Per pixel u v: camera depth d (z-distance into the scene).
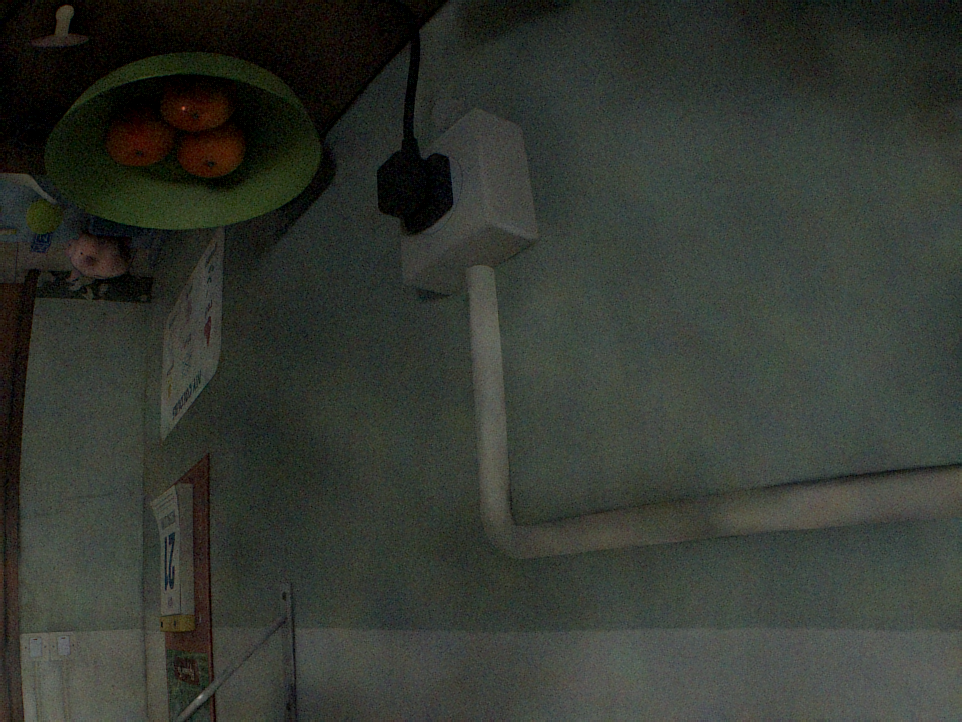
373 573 0.483
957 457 0.155
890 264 0.161
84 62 0.369
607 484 0.293
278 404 0.630
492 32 0.313
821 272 0.186
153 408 1.175
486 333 0.338
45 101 0.406
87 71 0.382
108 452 2.101
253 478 0.695
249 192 0.548
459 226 0.315
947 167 0.128
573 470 0.311
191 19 0.346
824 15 0.140
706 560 0.250
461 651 0.398
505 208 0.300
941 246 0.142
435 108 0.376
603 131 0.261
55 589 2.037
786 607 0.220
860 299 0.175
